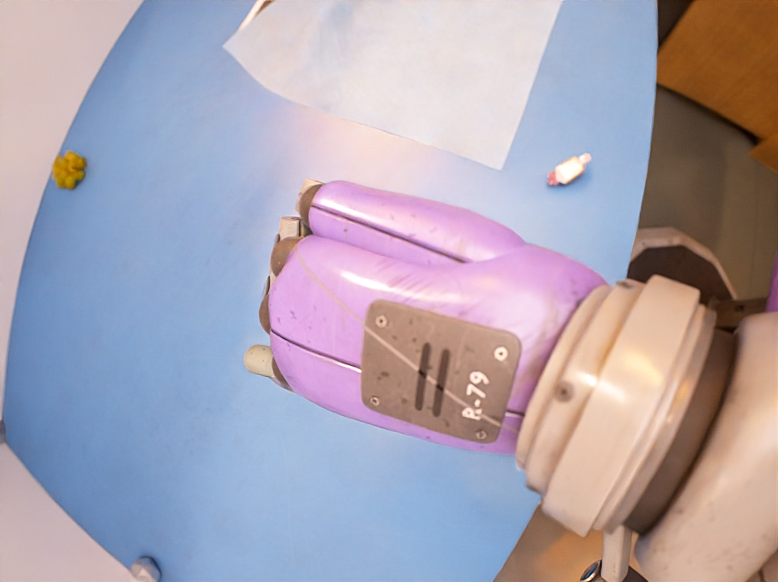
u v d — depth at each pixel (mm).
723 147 1000
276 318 118
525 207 342
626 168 327
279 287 116
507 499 323
